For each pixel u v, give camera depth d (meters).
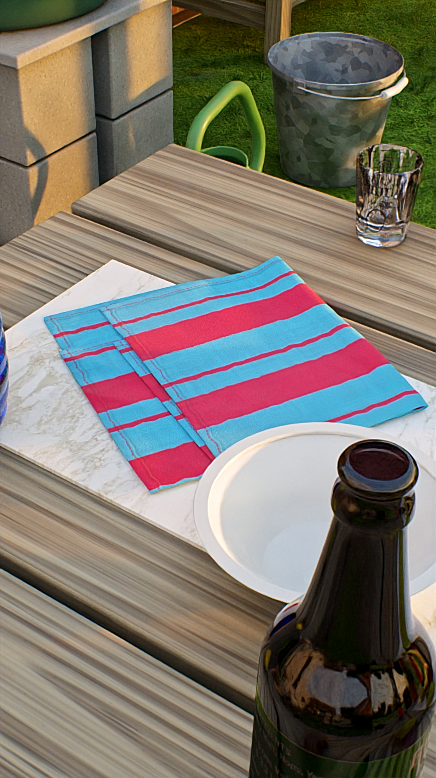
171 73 2.385
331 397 0.690
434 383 0.715
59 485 0.637
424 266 0.821
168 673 0.537
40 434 0.666
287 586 0.566
